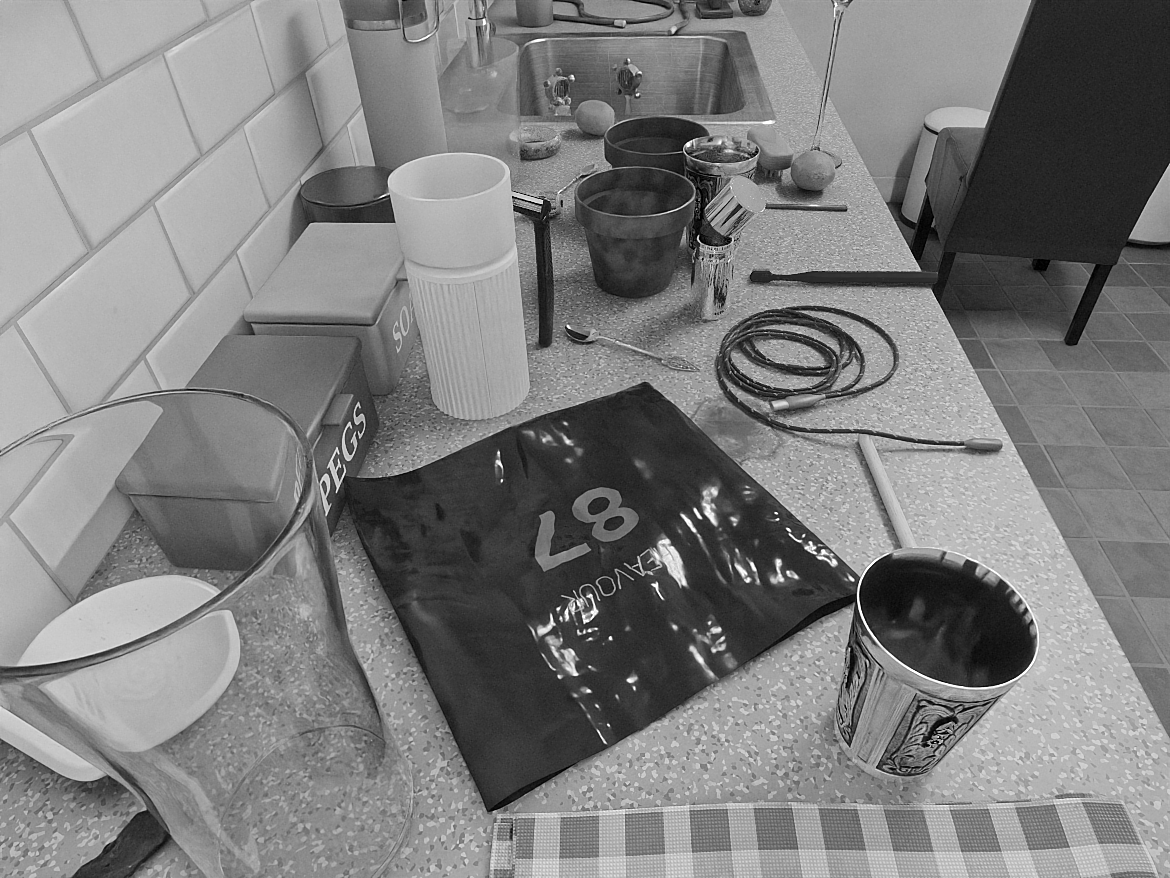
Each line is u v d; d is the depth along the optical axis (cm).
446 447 56.0
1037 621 43.3
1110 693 39.9
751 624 42.8
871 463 52.4
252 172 65.1
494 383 56.5
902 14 250.7
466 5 139.9
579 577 45.6
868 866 33.4
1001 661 33.0
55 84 43.2
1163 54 162.3
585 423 56.6
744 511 49.5
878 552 47.4
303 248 63.4
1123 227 193.7
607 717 39.4
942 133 226.5
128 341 49.9
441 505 51.0
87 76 45.7
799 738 38.5
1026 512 49.6
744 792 36.5
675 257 70.3
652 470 53.0
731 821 34.8
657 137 83.0
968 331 225.0
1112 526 166.8
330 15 80.2
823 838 34.3
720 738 38.6
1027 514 49.4
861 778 36.9
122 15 48.5
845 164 93.5
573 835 34.7
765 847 34.1
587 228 66.7
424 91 74.8
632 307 69.9
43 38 42.3
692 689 40.1
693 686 40.2
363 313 55.6
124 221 49.3
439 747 38.7
